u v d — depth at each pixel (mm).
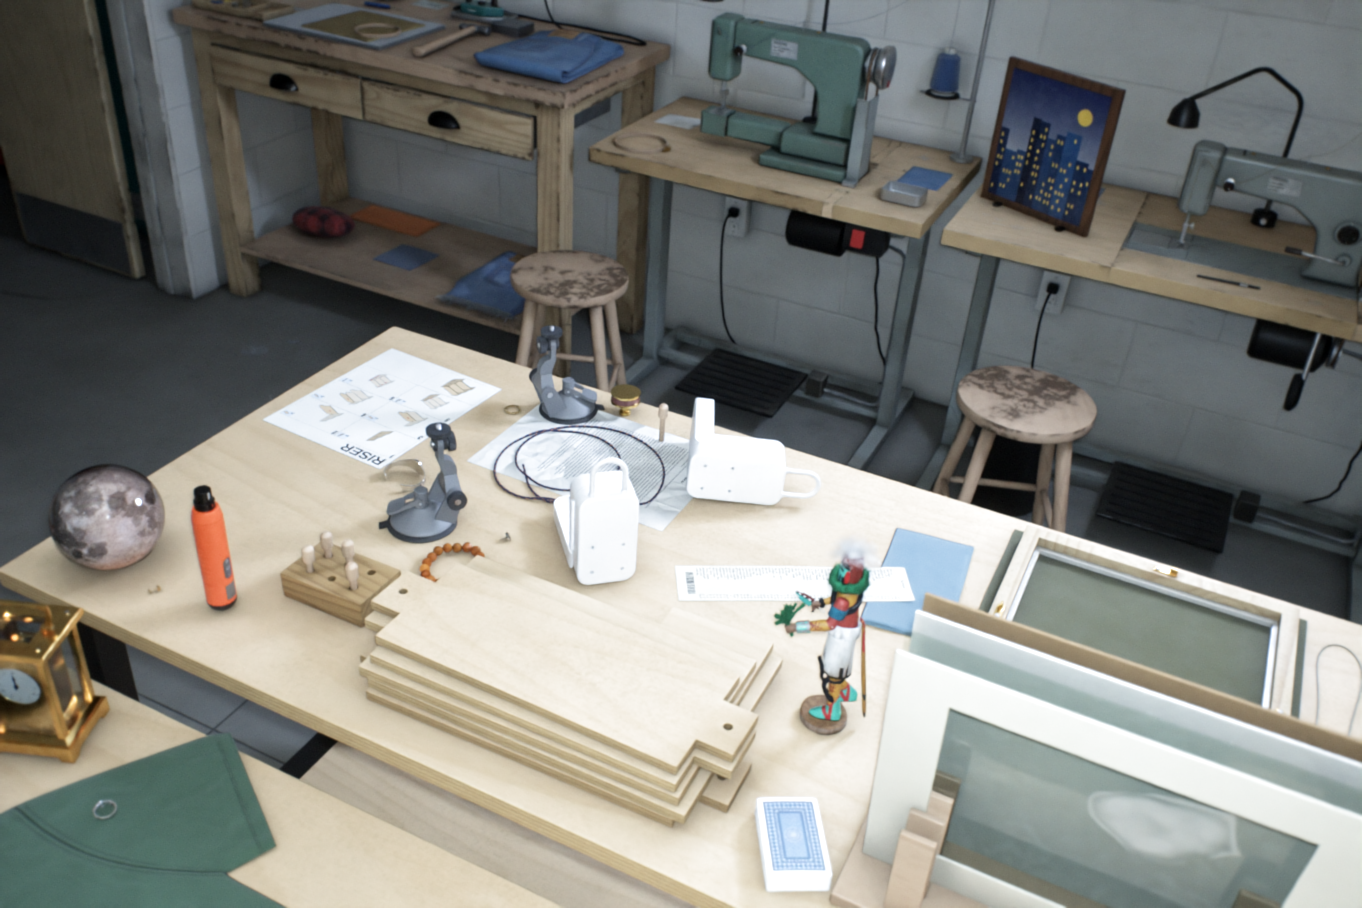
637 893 1774
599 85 3169
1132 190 3091
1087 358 3370
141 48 3495
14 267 4024
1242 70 2869
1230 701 905
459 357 1858
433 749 1193
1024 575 1467
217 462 1582
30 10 3627
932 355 3576
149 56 3495
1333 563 3083
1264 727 905
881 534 1539
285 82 3399
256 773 1256
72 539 1317
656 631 1285
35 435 3202
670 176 3052
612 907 1751
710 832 1129
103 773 1238
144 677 2490
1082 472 3250
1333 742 884
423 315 3917
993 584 1461
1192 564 3041
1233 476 3343
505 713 1176
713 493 1567
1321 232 2618
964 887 1063
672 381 3657
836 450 3385
